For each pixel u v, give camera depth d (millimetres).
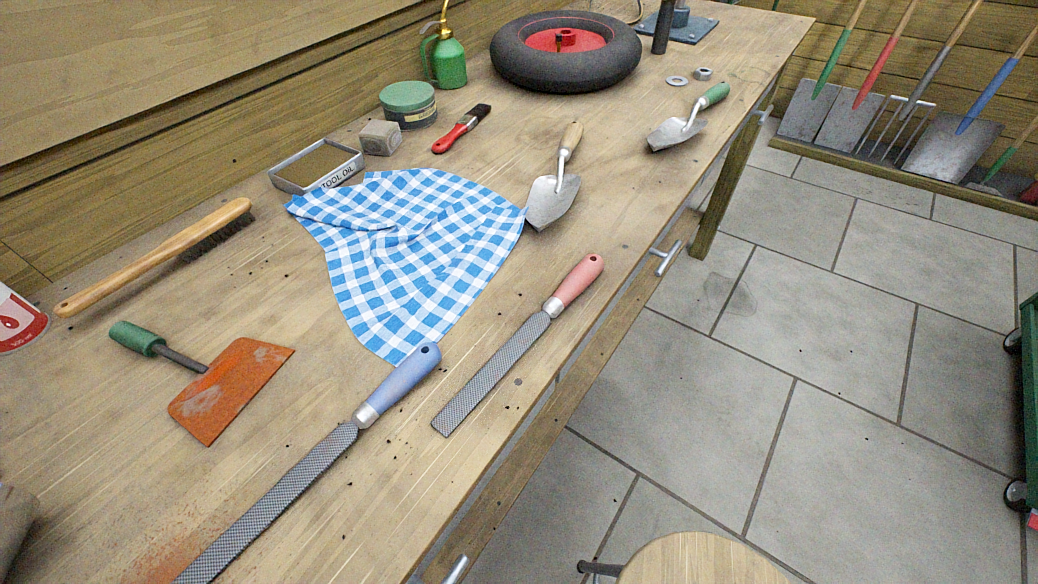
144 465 447
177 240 618
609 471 1308
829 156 2295
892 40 2043
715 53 1086
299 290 599
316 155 777
